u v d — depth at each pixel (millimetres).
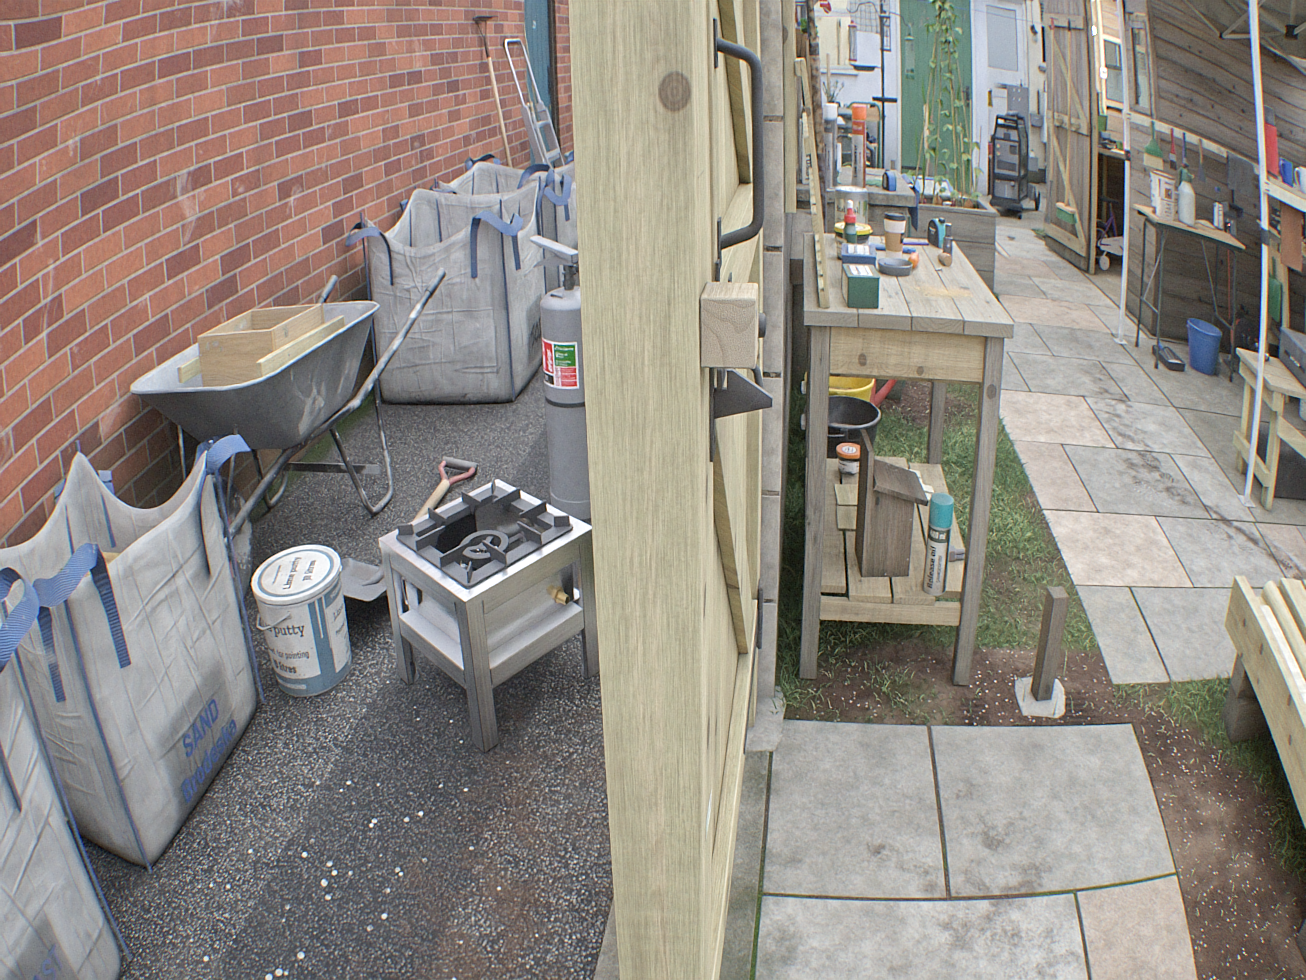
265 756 1998
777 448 1939
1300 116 3834
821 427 1990
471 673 1959
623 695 819
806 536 2085
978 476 1956
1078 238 6203
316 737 2067
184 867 1653
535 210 4172
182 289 2648
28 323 1824
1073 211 6005
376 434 3744
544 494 3173
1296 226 2409
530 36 6508
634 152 653
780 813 1831
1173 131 4078
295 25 3167
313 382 2582
